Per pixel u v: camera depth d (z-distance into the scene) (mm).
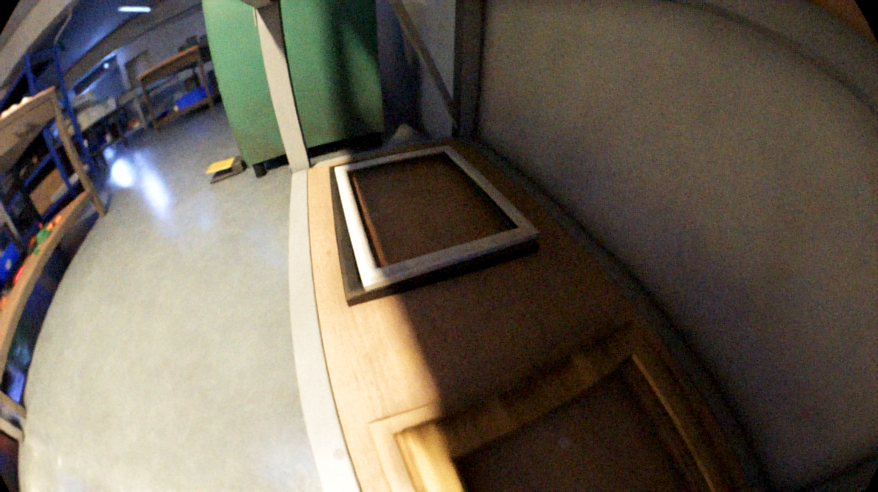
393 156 508
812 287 86
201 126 1593
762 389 137
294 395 348
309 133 786
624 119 281
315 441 198
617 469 169
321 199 458
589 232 412
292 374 372
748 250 164
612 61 256
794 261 108
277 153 781
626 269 353
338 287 324
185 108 2013
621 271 343
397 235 391
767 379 133
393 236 389
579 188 405
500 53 456
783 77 66
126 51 2580
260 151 747
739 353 178
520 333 283
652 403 192
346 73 699
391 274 303
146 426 241
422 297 317
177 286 475
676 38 159
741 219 167
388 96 1376
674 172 238
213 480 223
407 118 1161
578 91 333
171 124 2157
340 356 262
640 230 313
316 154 911
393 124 1104
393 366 257
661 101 219
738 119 137
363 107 802
